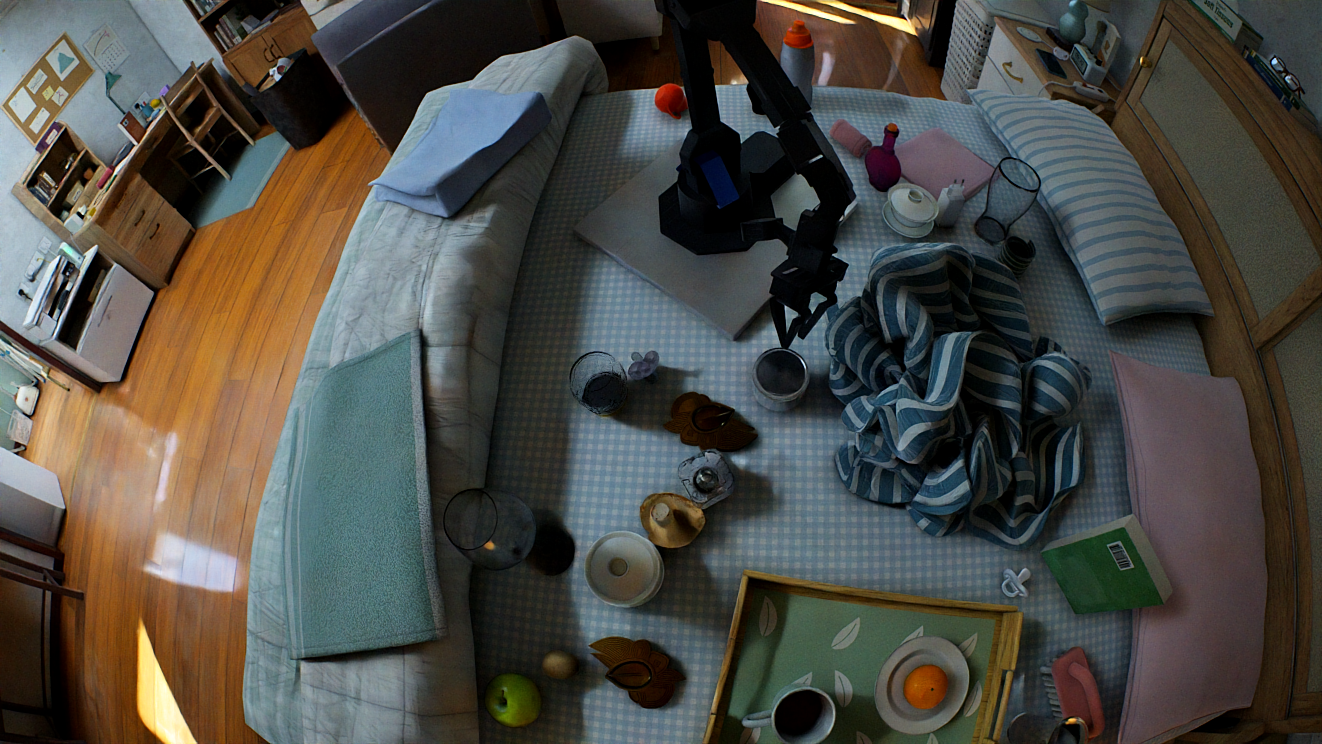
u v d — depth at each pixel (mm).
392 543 598
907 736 549
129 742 1091
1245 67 337
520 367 848
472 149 868
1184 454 509
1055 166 758
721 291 827
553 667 618
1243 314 561
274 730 597
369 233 946
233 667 1215
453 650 592
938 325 683
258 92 1841
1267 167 392
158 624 1303
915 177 894
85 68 1182
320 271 1795
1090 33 1012
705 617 665
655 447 765
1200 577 431
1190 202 681
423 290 767
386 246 826
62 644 1311
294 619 611
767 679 612
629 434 778
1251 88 351
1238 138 454
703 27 490
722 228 852
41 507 1433
